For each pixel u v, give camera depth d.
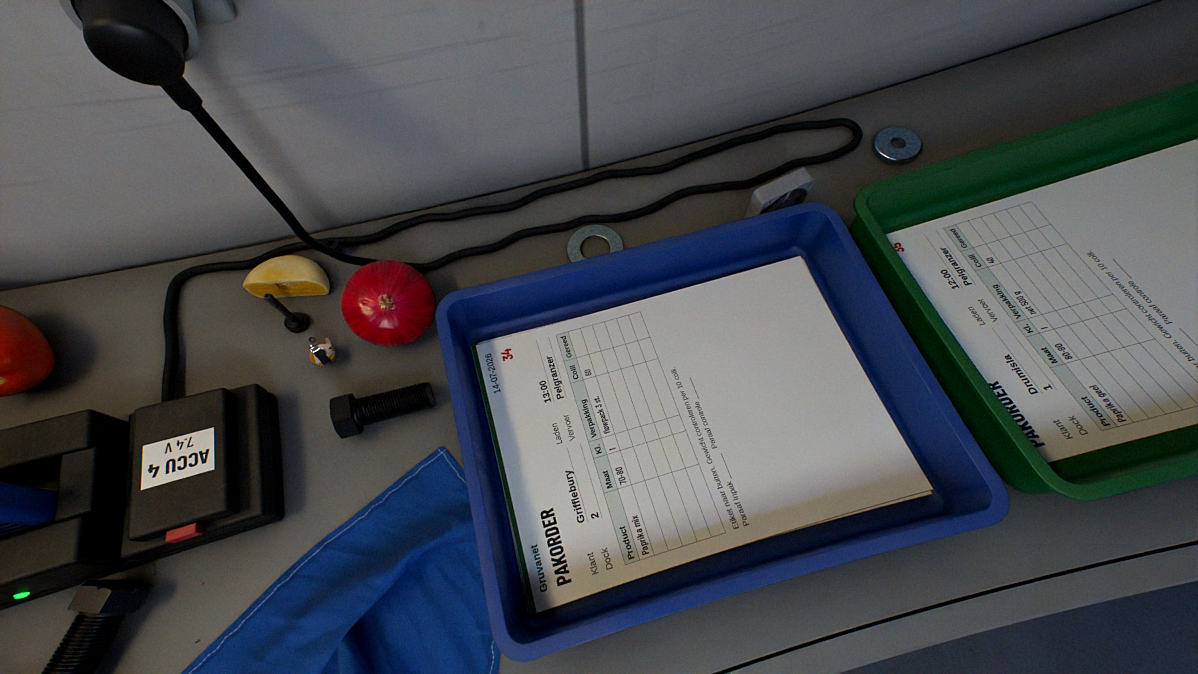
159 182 0.457
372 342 0.456
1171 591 1.149
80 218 0.470
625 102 0.508
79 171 0.436
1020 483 0.413
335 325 0.491
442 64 0.429
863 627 0.401
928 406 0.412
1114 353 0.465
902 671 1.089
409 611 0.397
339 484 0.436
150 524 0.384
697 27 0.467
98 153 0.428
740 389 0.455
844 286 0.469
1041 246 0.505
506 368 0.465
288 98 0.422
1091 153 0.536
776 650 0.388
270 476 0.420
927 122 0.571
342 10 0.382
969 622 0.397
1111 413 0.446
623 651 0.387
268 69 0.402
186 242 0.513
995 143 0.558
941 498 0.420
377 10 0.387
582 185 0.545
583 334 0.477
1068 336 0.471
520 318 0.485
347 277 0.510
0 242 0.475
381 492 0.432
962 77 0.591
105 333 0.489
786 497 0.420
